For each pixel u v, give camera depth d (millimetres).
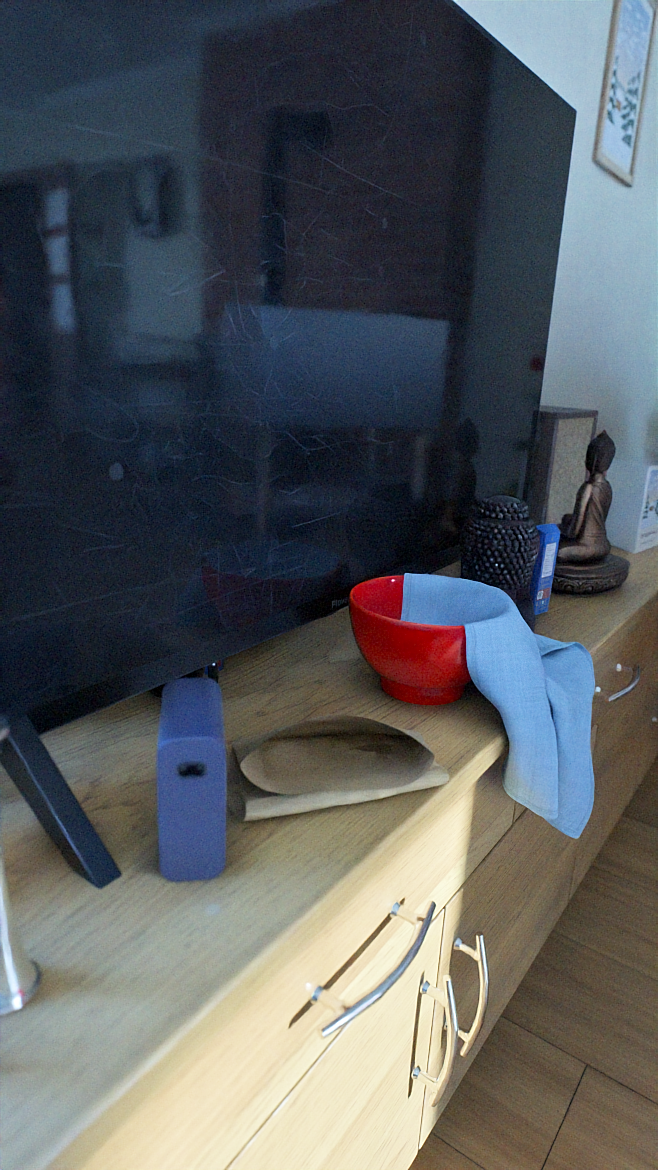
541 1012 979
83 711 498
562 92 1557
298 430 621
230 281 524
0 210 383
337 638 816
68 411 440
